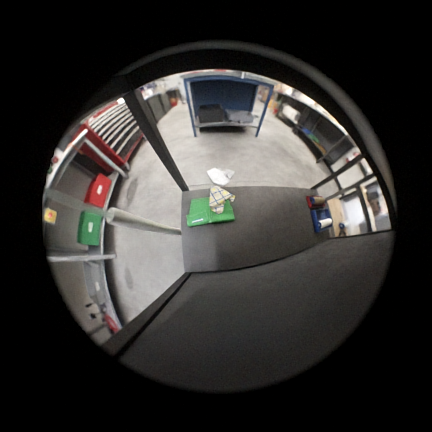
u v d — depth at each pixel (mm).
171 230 424
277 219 541
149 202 824
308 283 169
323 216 553
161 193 850
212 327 110
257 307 157
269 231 521
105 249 655
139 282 609
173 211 803
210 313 157
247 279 335
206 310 168
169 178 897
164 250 712
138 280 613
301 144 1256
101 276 394
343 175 795
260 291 226
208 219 509
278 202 571
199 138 1097
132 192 859
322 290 110
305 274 224
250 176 912
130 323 62
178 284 301
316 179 985
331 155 907
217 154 992
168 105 1585
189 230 516
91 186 480
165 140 1120
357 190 217
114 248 675
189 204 556
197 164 945
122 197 844
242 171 927
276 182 912
